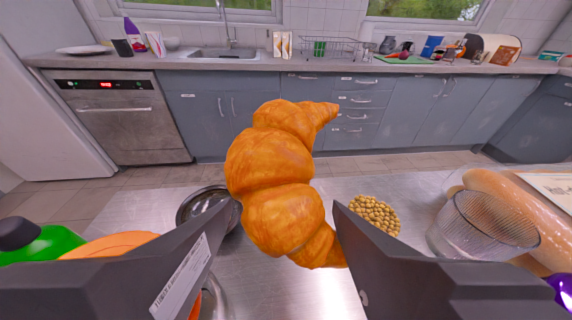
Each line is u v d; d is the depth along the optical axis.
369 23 1.349
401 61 1.340
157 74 1.139
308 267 0.106
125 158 1.482
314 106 0.143
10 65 0.950
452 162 1.903
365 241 0.083
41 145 1.244
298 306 0.211
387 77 1.341
